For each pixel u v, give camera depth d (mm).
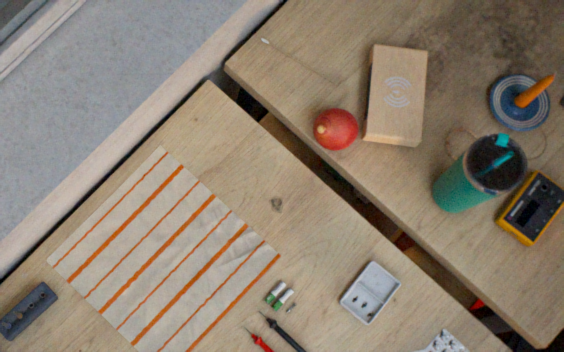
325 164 2104
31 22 1258
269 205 1467
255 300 1431
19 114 1295
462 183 1311
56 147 1283
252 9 1440
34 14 1261
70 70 1311
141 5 1335
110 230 1457
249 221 1461
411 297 1431
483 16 1545
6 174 1274
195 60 1357
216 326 1421
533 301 1429
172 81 1341
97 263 1444
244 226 1458
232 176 1479
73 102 1299
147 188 1474
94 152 1290
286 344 1414
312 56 1528
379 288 1431
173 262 1444
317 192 1472
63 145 1284
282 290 1434
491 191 1265
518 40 1534
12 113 1295
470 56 1528
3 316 1426
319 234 1456
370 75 1496
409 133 1458
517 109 1486
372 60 1492
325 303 1429
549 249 1449
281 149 1490
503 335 2207
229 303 1428
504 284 1435
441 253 1448
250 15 1460
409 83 1478
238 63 1526
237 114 1504
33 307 1397
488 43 1533
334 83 1517
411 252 2256
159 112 1463
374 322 1422
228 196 1471
